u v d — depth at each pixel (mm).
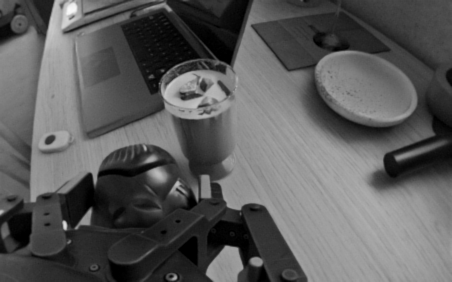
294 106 370
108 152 337
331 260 238
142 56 442
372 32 497
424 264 222
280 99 380
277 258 86
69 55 506
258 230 104
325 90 336
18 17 2264
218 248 123
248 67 431
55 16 667
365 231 253
